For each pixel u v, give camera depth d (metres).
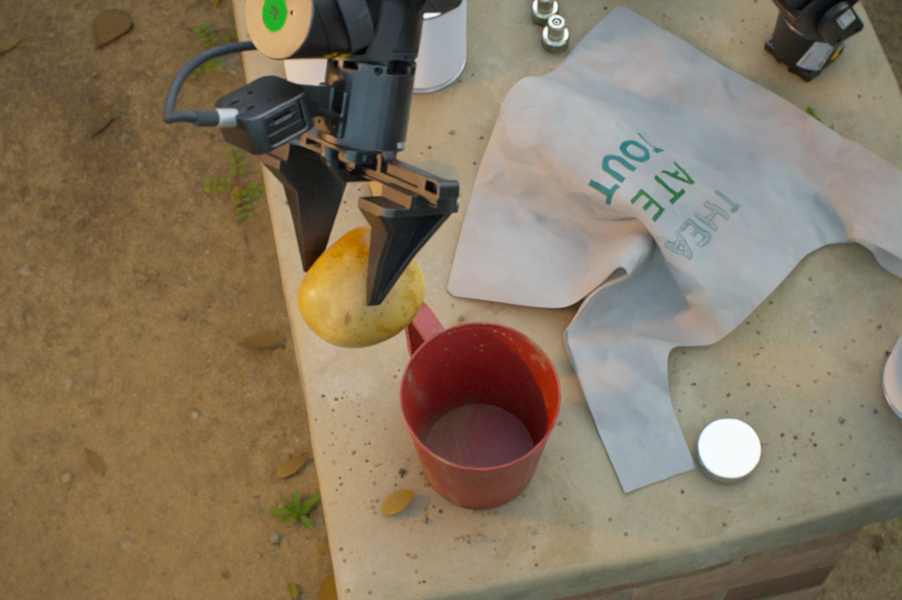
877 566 1.868
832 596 1.852
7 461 1.935
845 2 1.299
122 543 1.887
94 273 2.053
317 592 1.859
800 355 1.285
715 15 1.439
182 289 2.042
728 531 1.219
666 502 1.229
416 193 0.980
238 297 2.038
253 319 2.024
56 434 1.952
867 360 1.282
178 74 0.954
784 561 1.629
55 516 1.903
